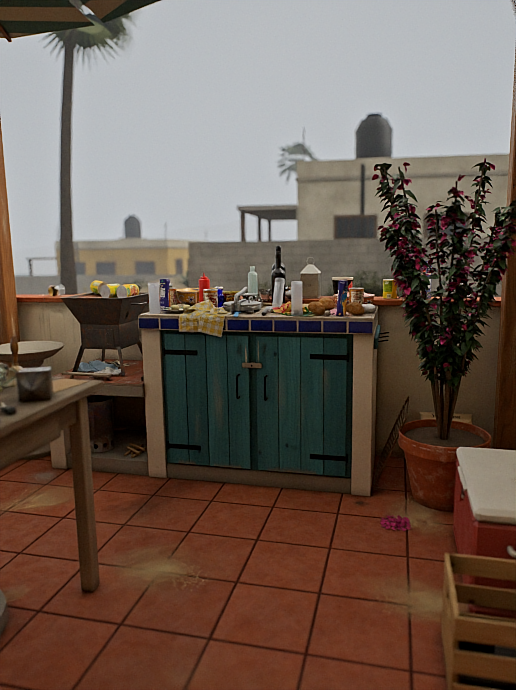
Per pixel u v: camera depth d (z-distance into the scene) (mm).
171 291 2892
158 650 1621
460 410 2971
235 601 1842
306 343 2543
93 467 2948
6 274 3351
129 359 3394
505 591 1609
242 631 1697
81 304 2916
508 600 1612
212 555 2122
